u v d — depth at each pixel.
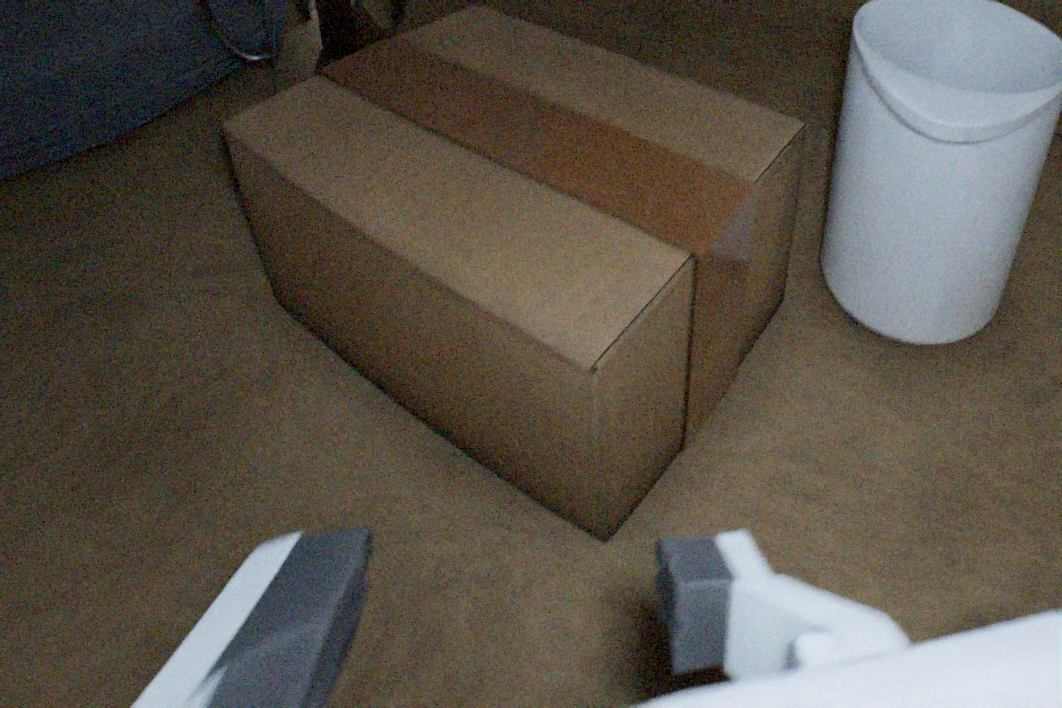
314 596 0.088
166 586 0.262
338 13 0.499
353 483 0.290
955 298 0.383
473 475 0.311
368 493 0.287
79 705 0.249
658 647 0.248
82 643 0.258
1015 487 0.331
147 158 0.457
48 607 0.266
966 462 0.345
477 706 0.232
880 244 0.381
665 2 0.773
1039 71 0.403
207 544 0.268
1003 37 0.422
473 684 0.235
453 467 0.313
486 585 0.261
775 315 0.420
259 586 0.090
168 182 0.441
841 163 0.397
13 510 0.289
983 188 0.353
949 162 0.348
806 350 0.401
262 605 0.088
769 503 0.320
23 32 0.523
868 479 0.335
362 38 0.517
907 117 0.328
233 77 0.569
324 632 0.085
